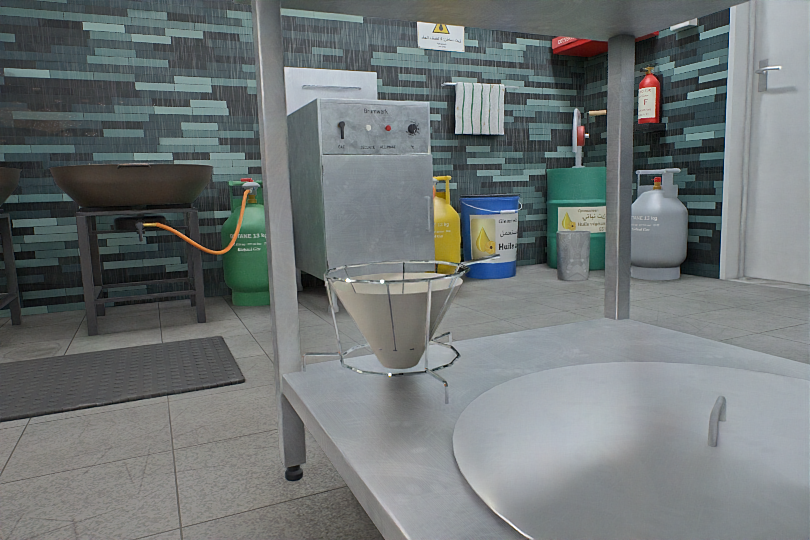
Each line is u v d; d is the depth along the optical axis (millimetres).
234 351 1854
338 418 774
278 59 913
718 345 1058
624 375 872
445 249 2937
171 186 2160
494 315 2257
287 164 937
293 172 2707
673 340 1101
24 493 991
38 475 1055
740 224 2899
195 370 1628
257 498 952
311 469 1047
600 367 923
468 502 557
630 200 1256
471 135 3393
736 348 1036
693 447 616
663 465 581
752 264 2890
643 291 2656
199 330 2160
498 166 3494
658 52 3151
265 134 917
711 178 2919
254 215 2566
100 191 2073
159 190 2139
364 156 2337
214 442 1174
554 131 3640
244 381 1542
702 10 1051
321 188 2297
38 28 2457
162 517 904
